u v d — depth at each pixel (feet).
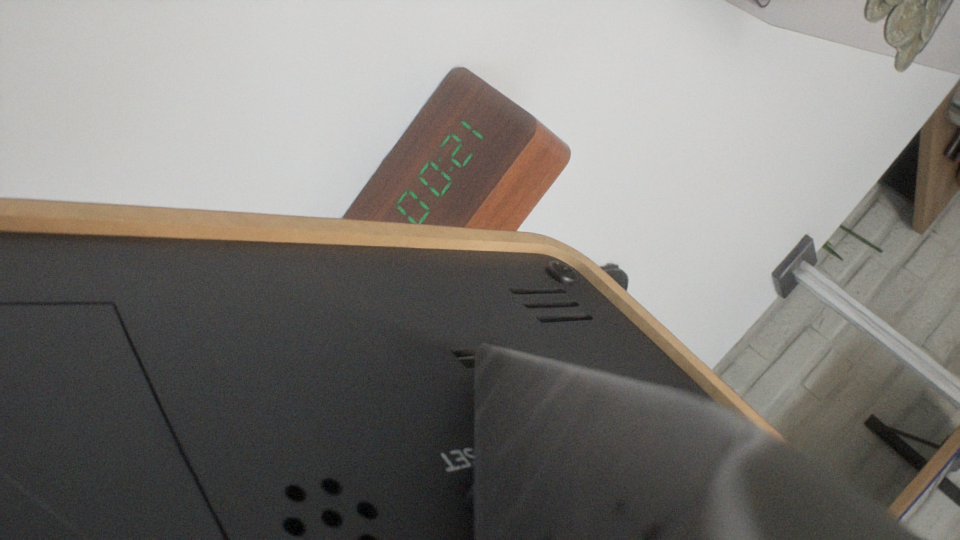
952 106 3.709
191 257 0.260
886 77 2.391
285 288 0.271
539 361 0.192
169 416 0.196
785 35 1.876
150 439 0.186
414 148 1.314
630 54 1.570
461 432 0.248
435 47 1.273
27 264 0.216
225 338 0.233
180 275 0.249
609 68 1.557
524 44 1.385
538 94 1.481
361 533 0.193
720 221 2.232
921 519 4.209
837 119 2.333
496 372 0.228
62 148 0.990
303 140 1.228
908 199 4.908
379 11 1.169
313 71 1.164
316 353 0.248
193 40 1.019
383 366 0.259
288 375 0.232
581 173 1.705
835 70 2.143
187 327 0.229
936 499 4.218
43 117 0.949
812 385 4.848
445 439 0.241
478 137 1.241
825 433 4.695
